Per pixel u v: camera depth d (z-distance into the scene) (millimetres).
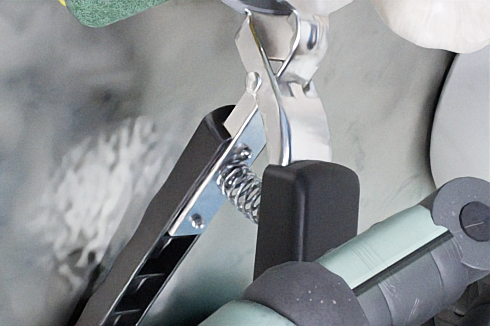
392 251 160
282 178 276
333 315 151
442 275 162
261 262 283
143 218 326
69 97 297
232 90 340
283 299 150
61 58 286
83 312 350
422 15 306
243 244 402
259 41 290
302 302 150
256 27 291
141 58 305
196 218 321
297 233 274
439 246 162
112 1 242
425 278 160
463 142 407
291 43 282
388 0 313
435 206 166
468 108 400
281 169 278
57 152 308
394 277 157
